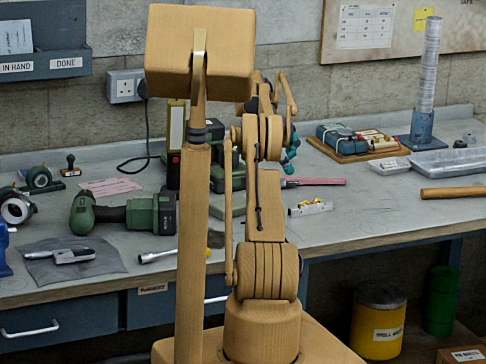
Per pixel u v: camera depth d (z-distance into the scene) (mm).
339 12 3456
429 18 3439
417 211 3077
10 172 3168
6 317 2578
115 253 2738
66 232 2833
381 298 3609
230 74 1870
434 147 3520
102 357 3565
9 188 2887
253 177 2322
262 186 2307
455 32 3676
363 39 3530
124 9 3167
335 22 3463
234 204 2981
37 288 2558
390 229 2959
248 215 2250
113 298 2685
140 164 3277
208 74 1873
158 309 2753
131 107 3288
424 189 3143
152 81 1910
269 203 2274
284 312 2184
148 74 1885
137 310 2727
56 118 3199
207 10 1898
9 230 2622
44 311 2616
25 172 3138
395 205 3106
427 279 4051
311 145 3499
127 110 3286
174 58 1869
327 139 3452
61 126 3214
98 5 3129
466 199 3174
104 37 3172
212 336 2330
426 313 3815
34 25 3066
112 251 2746
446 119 3787
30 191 3023
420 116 3505
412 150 3496
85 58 3112
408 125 3722
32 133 3184
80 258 2665
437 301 3763
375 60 3602
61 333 2658
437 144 3542
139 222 2845
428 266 4030
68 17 3100
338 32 3480
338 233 2918
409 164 3336
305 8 3420
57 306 2626
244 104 2729
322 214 3023
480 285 4178
